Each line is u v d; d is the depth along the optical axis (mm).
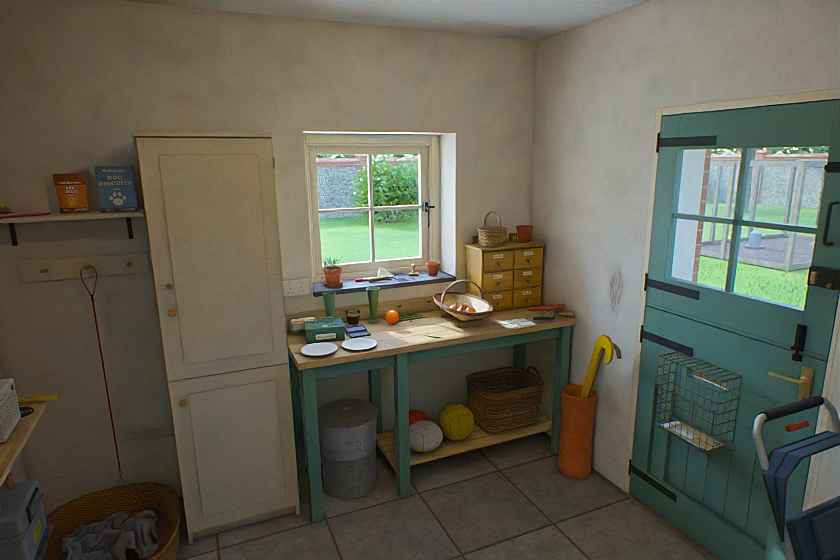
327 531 2643
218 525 2580
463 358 3502
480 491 2948
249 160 2292
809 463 2005
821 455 1959
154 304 2672
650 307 2631
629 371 2807
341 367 2618
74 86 2357
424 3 2447
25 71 2277
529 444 3426
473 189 3274
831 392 1905
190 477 2476
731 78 2126
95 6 2328
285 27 2656
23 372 2502
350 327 2948
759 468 2215
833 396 1900
